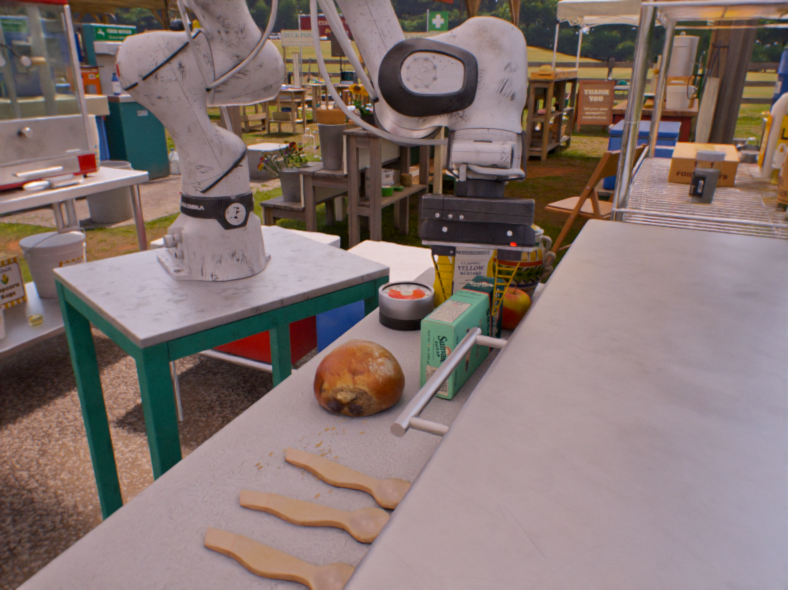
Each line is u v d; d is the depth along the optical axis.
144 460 2.028
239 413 2.296
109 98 6.049
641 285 0.698
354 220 3.844
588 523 0.341
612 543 0.327
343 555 0.471
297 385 0.712
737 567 0.313
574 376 0.497
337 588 0.439
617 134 4.025
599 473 0.382
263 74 0.978
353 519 0.499
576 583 0.302
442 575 0.306
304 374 0.737
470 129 0.703
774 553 0.322
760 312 0.627
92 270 1.083
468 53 0.690
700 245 0.849
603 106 10.888
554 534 0.333
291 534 0.491
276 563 0.455
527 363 0.517
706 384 0.487
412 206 5.506
